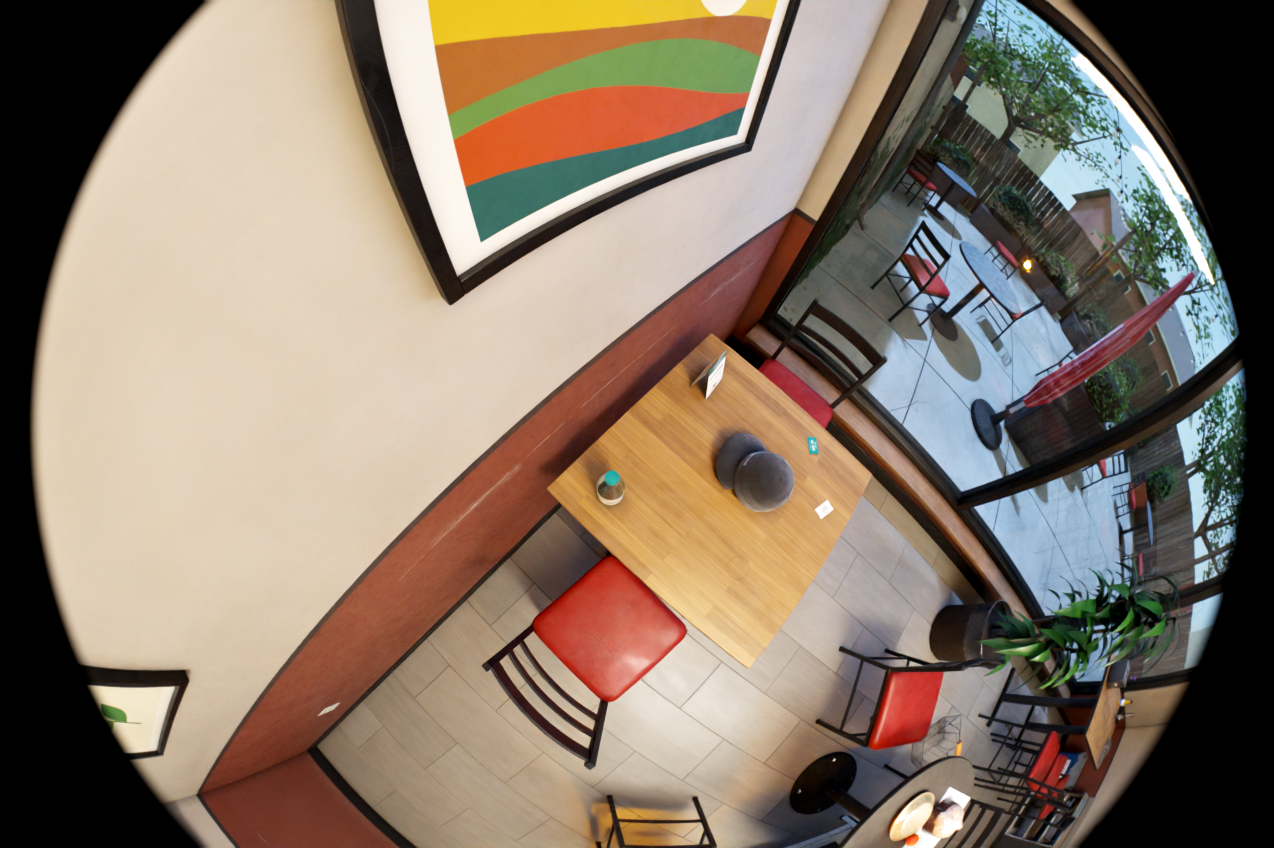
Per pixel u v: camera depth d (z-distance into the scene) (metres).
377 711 1.115
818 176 1.011
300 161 0.130
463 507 0.786
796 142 0.725
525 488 1.063
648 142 0.389
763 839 0.995
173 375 0.117
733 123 0.473
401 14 0.090
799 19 0.314
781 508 0.985
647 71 0.282
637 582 1.134
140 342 0.074
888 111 0.655
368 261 0.246
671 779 1.173
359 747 0.992
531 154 0.287
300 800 0.490
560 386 0.775
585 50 0.216
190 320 0.116
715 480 0.998
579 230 0.455
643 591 1.124
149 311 0.074
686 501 0.967
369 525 0.503
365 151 0.169
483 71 0.177
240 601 0.275
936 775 0.605
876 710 1.014
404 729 1.107
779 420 1.094
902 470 1.572
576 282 0.545
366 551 0.538
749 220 0.918
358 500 0.443
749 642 0.832
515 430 0.746
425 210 0.240
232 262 0.130
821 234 1.202
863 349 1.226
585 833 0.994
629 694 1.344
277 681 0.429
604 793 1.115
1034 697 0.955
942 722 1.256
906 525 1.775
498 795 1.040
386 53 0.110
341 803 0.686
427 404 0.457
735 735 1.285
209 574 0.209
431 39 0.124
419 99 0.162
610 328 0.766
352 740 0.999
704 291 1.082
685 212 0.631
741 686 1.390
